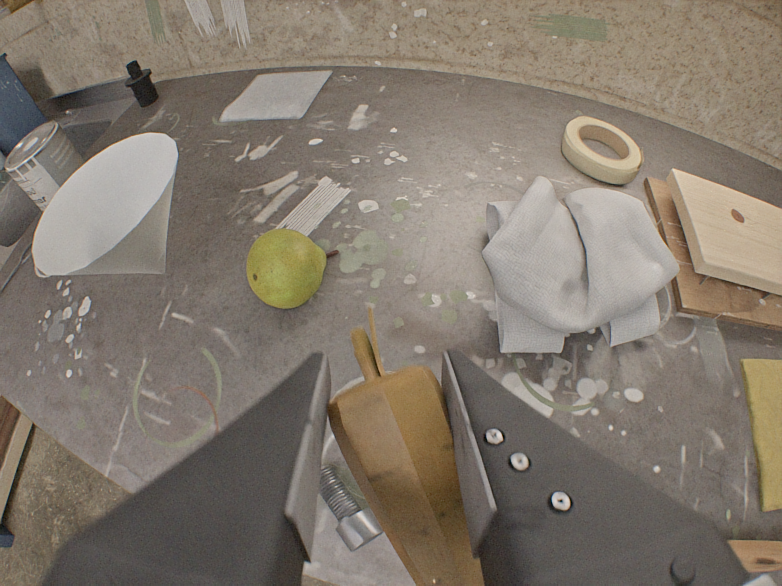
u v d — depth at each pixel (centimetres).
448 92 51.9
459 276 34.9
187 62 61.1
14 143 61.8
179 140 50.3
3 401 94.1
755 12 27.4
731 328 30.1
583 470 5.8
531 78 52.5
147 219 22.0
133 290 35.9
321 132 47.6
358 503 25.1
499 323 32.0
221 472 5.9
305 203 40.5
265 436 7.0
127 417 28.6
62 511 91.8
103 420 28.3
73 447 26.6
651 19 36.3
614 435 26.3
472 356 30.9
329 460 27.0
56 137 36.3
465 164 42.9
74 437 27.2
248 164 45.1
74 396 29.5
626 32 39.7
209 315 33.9
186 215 41.2
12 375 30.5
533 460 6.2
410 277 35.1
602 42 42.7
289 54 57.9
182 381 30.5
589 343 30.7
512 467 6.1
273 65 60.5
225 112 52.2
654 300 29.6
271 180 43.1
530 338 29.8
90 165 26.3
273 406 8.0
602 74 47.3
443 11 46.2
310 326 32.9
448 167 42.7
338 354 31.5
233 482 5.7
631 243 30.3
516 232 29.5
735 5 28.3
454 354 10.4
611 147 44.9
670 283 33.4
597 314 27.1
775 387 25.6
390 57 55.6
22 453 102.0
